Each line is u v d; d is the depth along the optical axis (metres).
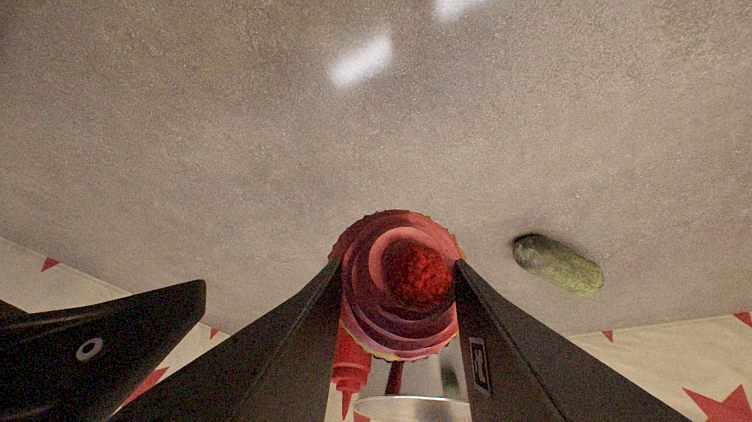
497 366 0.064
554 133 0.288
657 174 0.313
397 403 0.561
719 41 0.223
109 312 0.078
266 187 0.372
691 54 0.231
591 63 0.241
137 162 0.359
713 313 0.508
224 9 0.234
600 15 0.217
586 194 0.340
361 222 0.123
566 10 0.217
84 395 0.064
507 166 0.321
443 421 0.541
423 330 0.104
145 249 0.501
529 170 0.322
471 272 0.091
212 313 0.679
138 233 0.468
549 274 0.376
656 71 0.242
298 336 0.065
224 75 0.272
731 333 0.491
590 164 0.311
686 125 0.272
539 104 0.269
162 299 0.081
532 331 0.062
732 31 0.218
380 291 0.091
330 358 0.090
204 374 0.051
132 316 0.078
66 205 0.431
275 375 0.054
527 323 0.064
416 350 0.112
